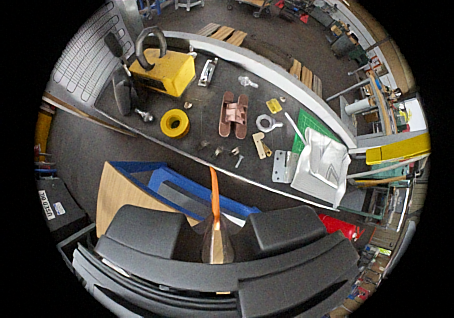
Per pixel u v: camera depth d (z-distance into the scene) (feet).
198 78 0.946
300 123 1.127
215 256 0.940
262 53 2.885
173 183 2.247
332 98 3.715
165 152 2.710
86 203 1.830
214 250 0.945
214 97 0.966
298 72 3.247
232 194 2.987
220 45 0.839
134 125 0.808
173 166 2.734
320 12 4.998
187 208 1.981
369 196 5.323
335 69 4.912
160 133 0.859
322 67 4.422
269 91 1.083
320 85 3.483
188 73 0.779
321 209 3.652
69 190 1.479
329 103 4.131
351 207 2.976
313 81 3.467
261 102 1.054
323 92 4.100
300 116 1.135
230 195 2.976
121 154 2.416
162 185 1.915
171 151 2.744
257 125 1.003
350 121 3.262
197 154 0.913
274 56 2.819
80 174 1.852
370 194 5.400
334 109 4.197
